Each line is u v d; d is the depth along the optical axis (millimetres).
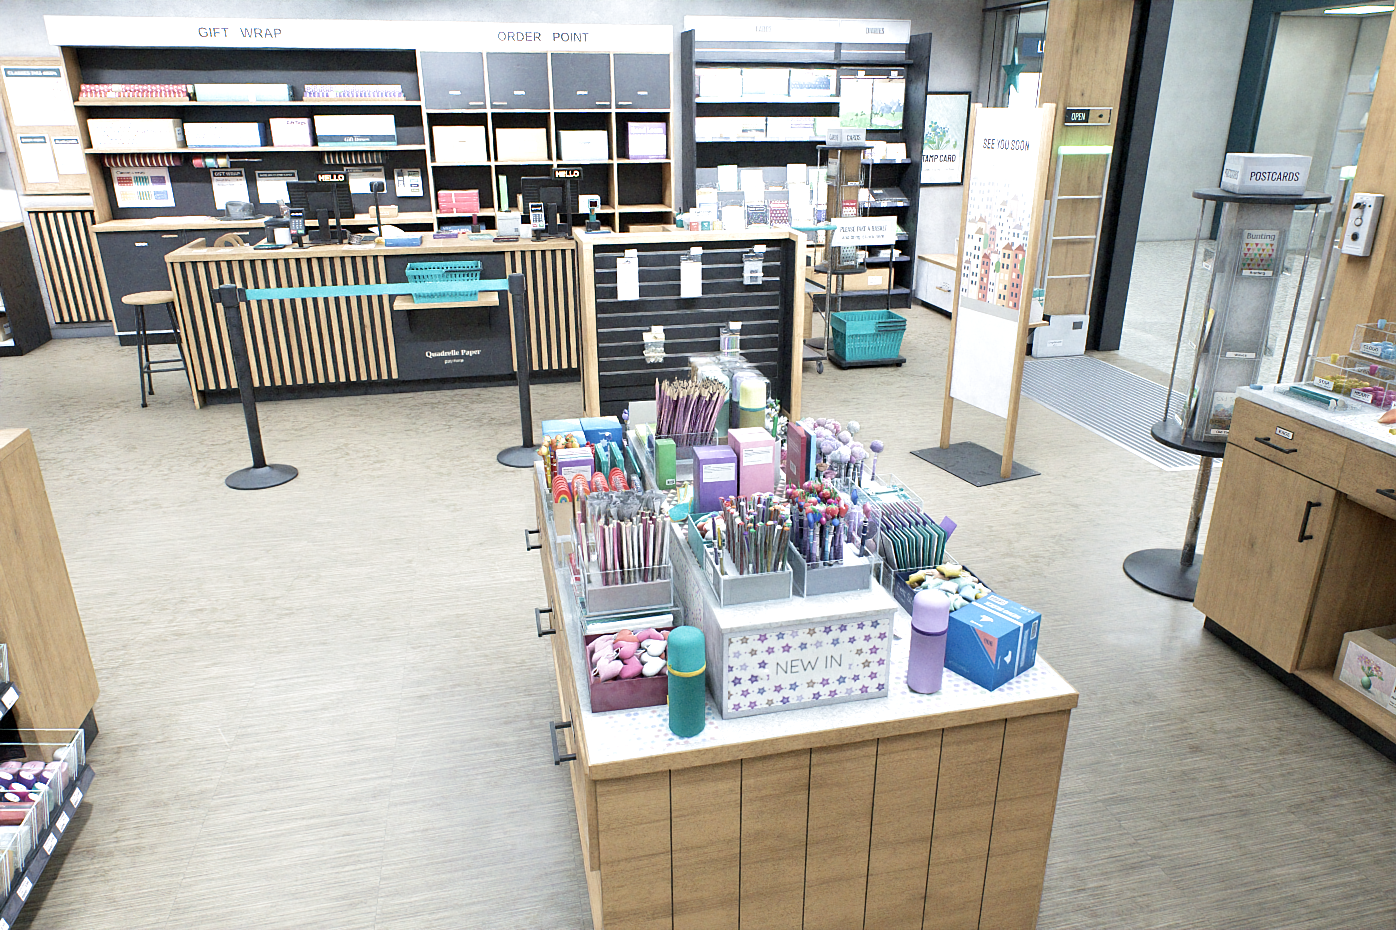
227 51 7028
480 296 5757
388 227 6186
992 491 4503
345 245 5751
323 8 7100
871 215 8530
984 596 1864
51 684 2521
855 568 1710
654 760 1592
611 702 1701
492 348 6023
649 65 7334
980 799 1811
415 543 3978
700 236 4699
